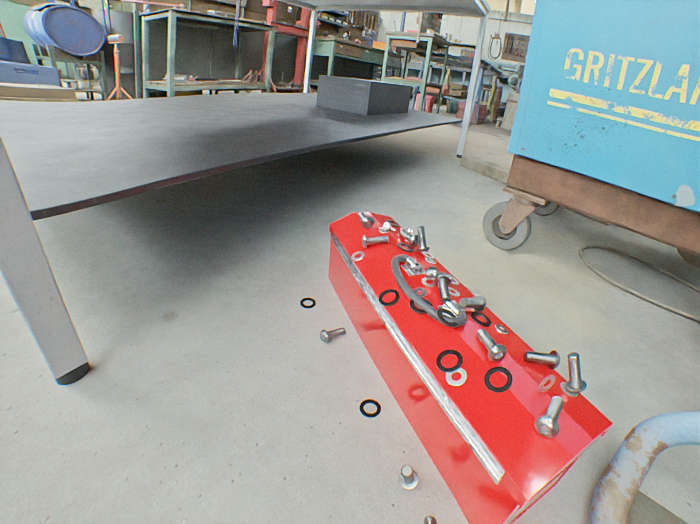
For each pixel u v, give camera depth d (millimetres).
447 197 1181
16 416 275
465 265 740
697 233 506
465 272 711
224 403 333
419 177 1378
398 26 7445
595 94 579
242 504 239
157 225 697
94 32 2189
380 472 286
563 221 1103
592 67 570
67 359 299
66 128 603
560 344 505
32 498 226
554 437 213
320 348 453
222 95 1573
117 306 434
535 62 650
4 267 239
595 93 578
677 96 477
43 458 248
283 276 608
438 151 1974
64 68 3516
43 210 272
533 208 747
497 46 6498
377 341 424
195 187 951
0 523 212
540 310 598
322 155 1514
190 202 845
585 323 563
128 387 319
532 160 723
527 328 544
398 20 7401
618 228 1109
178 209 793
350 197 1053
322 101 1423
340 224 575
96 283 469
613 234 1042
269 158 582
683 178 493
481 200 1201
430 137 2451
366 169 1386
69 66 3555
